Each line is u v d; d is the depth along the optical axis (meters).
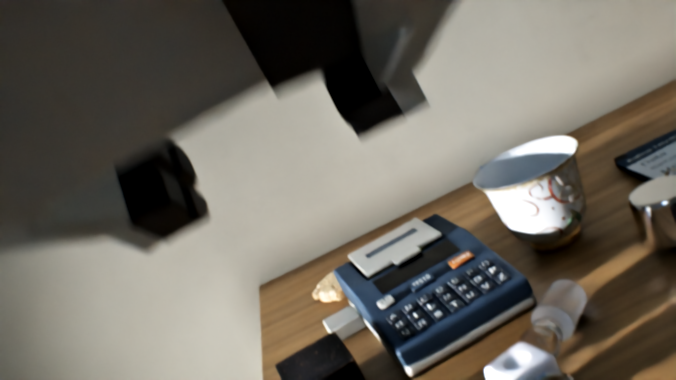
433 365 0.540
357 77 0.130
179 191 0.141
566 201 0.590
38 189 0.096
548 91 0.854
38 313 0.842
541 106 0.857
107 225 0.132
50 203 0.102
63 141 0.090
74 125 0.088
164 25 0.079
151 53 0.082
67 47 0.076
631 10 0.843
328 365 0.529
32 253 0.826
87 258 0.835
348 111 0.131
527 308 0.550
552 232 0.598
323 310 0.721
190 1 0.077
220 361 0.882
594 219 0.638
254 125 0.823
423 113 0.842
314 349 0.561
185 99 0.092
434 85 0.836
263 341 0.717
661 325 0.463
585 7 0.836
